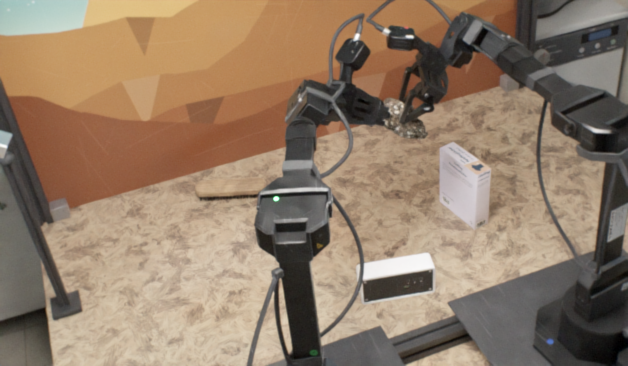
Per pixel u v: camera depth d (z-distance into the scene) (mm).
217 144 1951
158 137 1881
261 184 1848
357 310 1547
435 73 1409
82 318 1599
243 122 1942
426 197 1811
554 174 1836
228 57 1830
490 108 2086
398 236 1711
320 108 1209
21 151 1733
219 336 1526
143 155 1893
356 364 1381
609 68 2453
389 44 1369
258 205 1059
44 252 1531
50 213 1846
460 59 1371
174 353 1501
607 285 1287
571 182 1806
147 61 1765
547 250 1634
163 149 1904
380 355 1393
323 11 1852
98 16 1669
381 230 1732
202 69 1824
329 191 1069
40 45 1659
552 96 1200
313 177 1095
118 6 1673
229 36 1802
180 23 1743
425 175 1878
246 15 1788
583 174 1826
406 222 1746
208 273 1672
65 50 1684
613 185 1139
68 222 1858
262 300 1593
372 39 1943
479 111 2079
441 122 2054
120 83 1771
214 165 1982
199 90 1851
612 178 1136
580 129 1144
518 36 2081
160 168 1930
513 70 1272
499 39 1300
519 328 1413
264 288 1620
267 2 1789
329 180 1896
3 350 2628
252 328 1535
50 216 1849
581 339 1308
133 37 1722
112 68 1744
